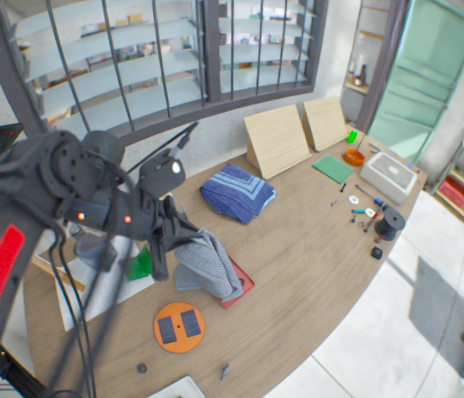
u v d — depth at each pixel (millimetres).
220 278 366
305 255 542
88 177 164
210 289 396
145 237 240
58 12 262
